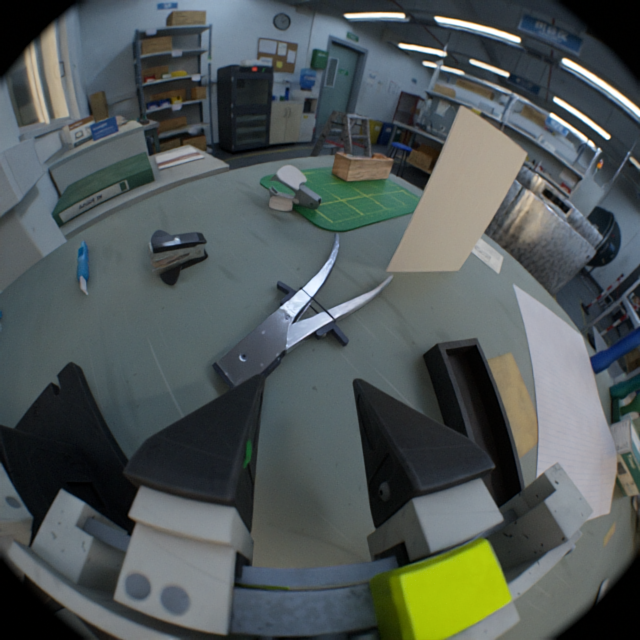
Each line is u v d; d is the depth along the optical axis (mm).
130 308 137
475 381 141
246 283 167
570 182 1400
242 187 262
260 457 102
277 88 2362
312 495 95
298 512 88
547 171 1591
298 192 219
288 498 92
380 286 173
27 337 95
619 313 2259
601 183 1986
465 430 105
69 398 82
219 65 1586
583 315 1895
